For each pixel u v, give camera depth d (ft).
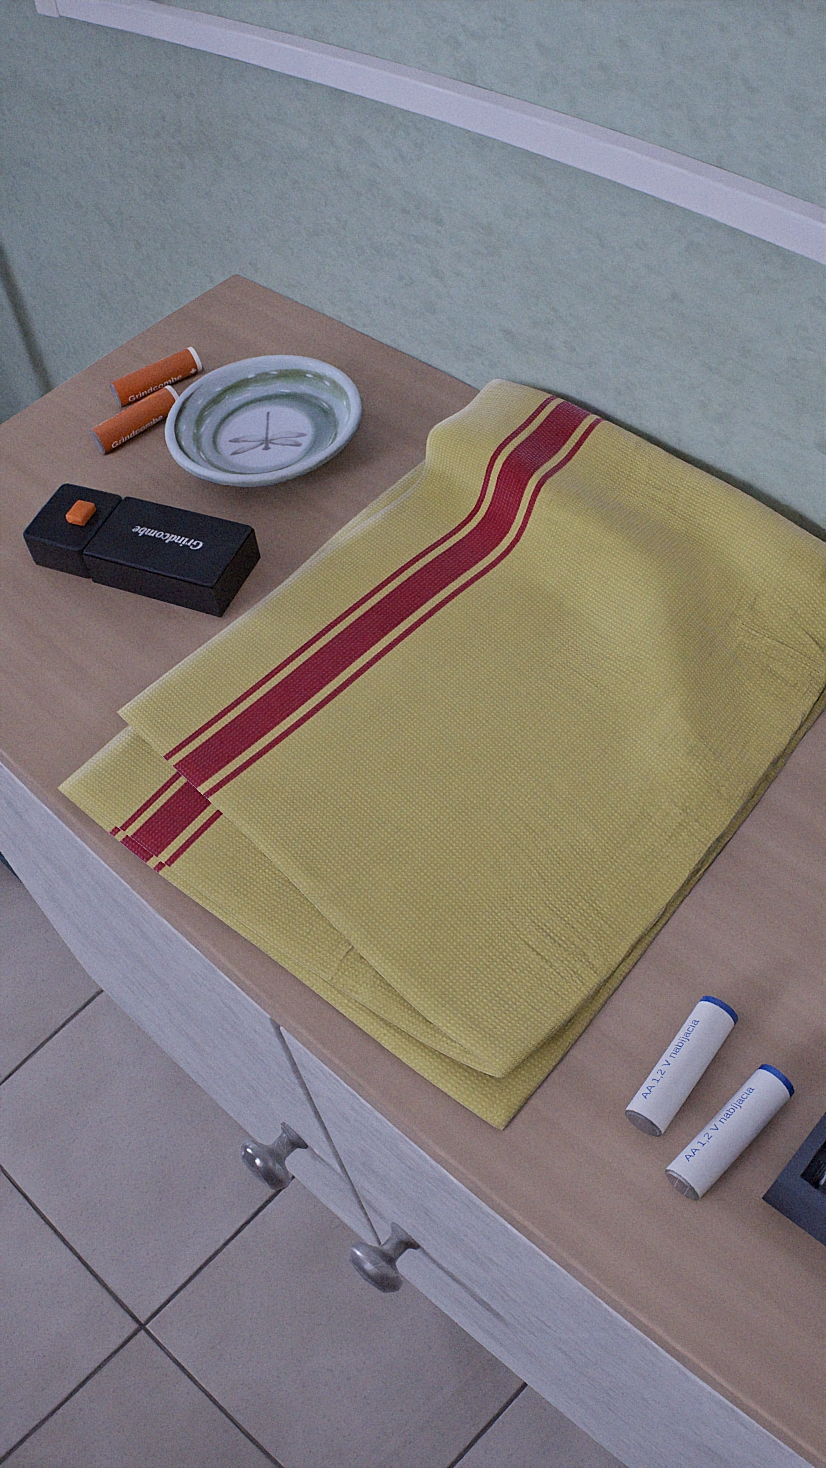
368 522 1.751
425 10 1.464
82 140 2.287
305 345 2.064
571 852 1.409
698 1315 1.098
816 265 1.330
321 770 1.504
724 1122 1.172
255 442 1.871
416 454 1.866
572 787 1.463
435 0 1.440
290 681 1.589
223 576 1.661
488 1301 1.839
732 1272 1.120
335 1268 3.876
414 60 1.544
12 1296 3.859
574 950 1.334
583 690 1.545
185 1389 3.651
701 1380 1.121
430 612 1.645
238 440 1.878
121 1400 3.634
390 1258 1.927
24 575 1.775
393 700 1.561
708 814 1.417
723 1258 1.129
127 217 2.373
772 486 1.629
